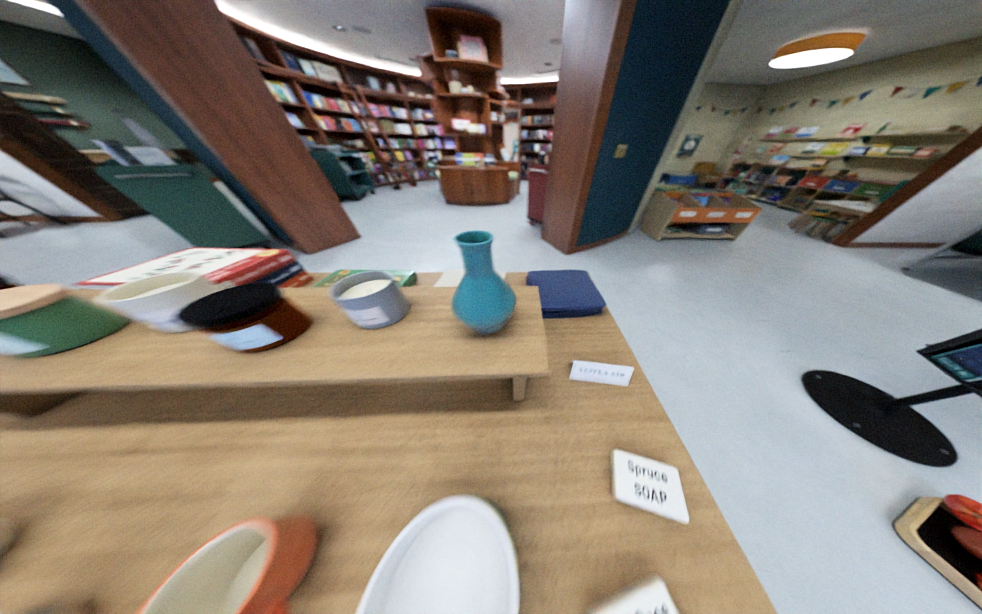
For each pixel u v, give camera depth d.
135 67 1.160
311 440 0.325
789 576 0.574
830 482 0.740
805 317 1.473
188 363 0.266
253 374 0.256
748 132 5.210
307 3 2.374
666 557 0.241
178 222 1.592
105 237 2.269
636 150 1.767
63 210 2.523
